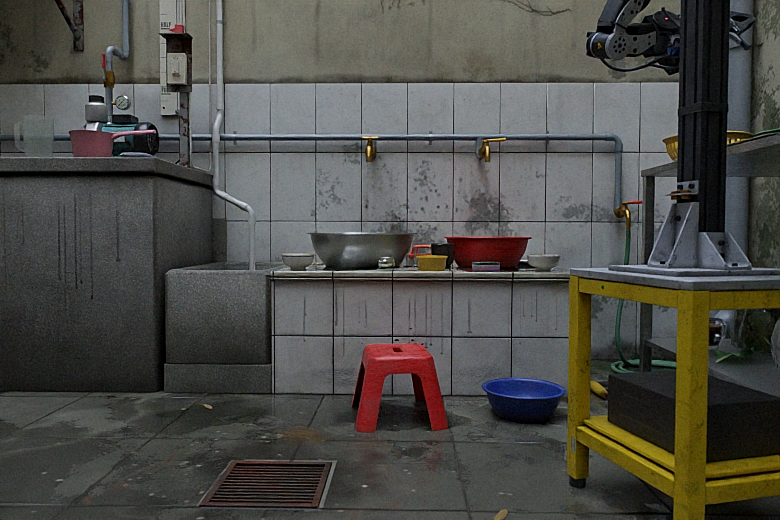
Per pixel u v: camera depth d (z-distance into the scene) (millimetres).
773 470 1045
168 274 2063
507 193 2641
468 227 2651
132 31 2656
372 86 2639
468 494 1279
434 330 2047
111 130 2346
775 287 1010
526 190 2639
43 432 1667
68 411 1863
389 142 2646
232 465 1428
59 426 1719
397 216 2657
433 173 2646
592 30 2607
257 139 2621
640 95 2615
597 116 2620
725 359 1692
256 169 2665
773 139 1297
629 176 2626
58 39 2665
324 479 1348
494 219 2647
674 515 1011
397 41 2629
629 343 2651
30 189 2063
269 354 2072
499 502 1241
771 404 1089
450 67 2627
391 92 2638
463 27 2620
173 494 1271
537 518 1173
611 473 1393
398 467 1425
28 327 2081
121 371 2078
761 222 2405
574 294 1301
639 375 1276
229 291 2059
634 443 1155
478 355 2046
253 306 2059
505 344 2042
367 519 1165
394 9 2624
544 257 2048
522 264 2499
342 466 1426
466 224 2651
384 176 2652
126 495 1268
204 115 2661
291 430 1689
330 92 2644
